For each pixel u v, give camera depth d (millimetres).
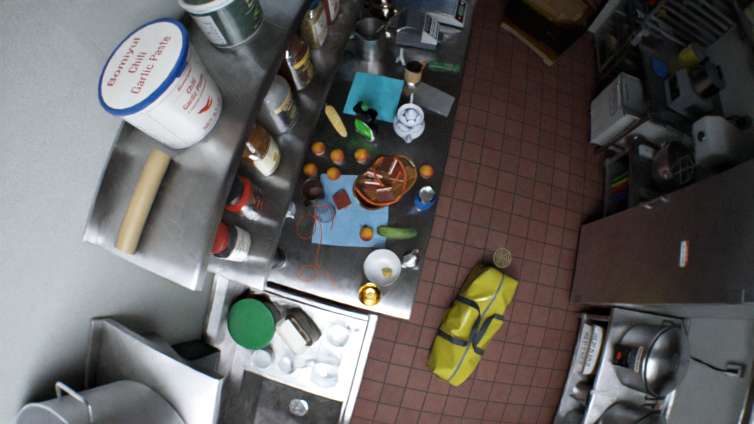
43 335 410
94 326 555
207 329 1139
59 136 409
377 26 1585
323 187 1536
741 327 1197
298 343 1158
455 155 2524
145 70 416
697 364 1461
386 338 2248
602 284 1828
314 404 1635
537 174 2507
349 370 1375
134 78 414
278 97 829
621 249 1716
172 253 546
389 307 1434
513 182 2489
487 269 2057
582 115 2634
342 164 1561
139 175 576
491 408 2141
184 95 468
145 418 456
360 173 1553
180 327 982
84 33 389
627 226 1703
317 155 1568
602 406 1602
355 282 1454
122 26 473
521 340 2248
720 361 1276
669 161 1844
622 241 1724
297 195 1528
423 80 1661
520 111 2618
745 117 1355
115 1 427
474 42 2756
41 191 392
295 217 1507
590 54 2792
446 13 1660
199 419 553
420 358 2221
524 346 2239
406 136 1481
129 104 404
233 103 608
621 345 1600
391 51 1697
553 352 2226
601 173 2524
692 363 1509
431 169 1517
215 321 1163
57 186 429
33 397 361
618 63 2251
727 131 1202
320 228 1498
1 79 256
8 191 318
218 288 1178
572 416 1959
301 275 1455
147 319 789
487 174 2498
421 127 1492
